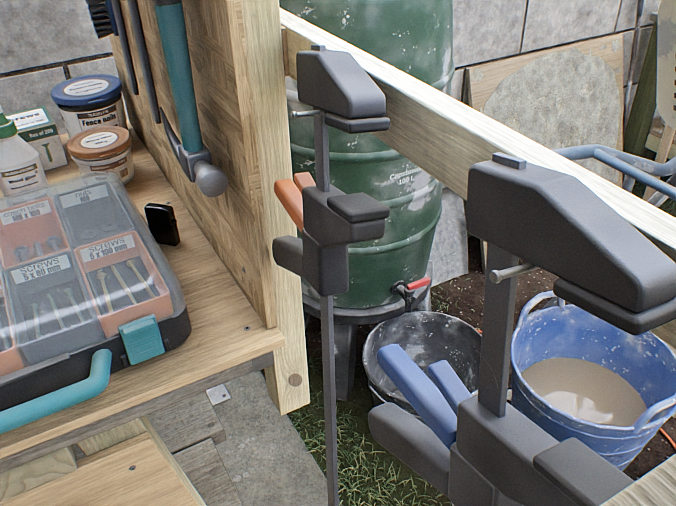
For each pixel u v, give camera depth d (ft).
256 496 4.713
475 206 0.968
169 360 2.063
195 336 2.156
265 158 1.907
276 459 4.983
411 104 1.280
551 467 0.948
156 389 1.965
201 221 2.621
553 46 6.528
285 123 1.877
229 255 2.341
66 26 4.089
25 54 4.052
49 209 2.547
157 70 2.468
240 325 2.197
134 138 3.489
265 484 4.797
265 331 2.169
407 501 4.662
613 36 6.825
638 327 0.736
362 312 4.959
